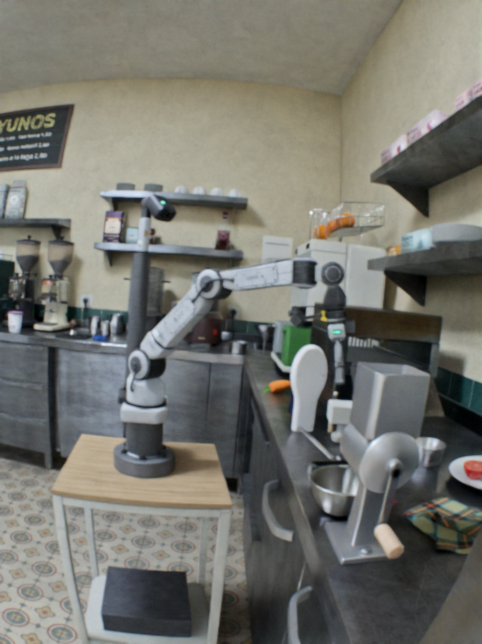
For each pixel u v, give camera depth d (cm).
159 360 106.2
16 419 232.2
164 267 292.8
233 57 248.9
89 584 139.4
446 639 20.0
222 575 94.2
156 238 291.2
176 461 115.6
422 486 72.2
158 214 107.9
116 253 291.3
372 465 47.0
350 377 115.8
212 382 235.5
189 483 102.0
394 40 167.3
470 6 84.6
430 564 44.7
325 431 108.6
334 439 99.4
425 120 109.7
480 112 73.8
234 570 165.9
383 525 45.2
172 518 210.6
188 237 291.6
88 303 292.2
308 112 286.2
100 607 110.3
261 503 125.9
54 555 154.5
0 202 270.7
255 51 237.6
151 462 102.3
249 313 296.2
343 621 35.2
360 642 30.7
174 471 108.5
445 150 105.1
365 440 49.2
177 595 114.1
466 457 80.9
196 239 291.8
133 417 102.4
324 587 44.6
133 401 104.1
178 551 178.2
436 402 105.6
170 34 218.2
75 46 223.6
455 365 126.4
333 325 80.8
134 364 103.3
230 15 193.5
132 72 274.2
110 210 289.0
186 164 287.7
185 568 164.2
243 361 232.7
